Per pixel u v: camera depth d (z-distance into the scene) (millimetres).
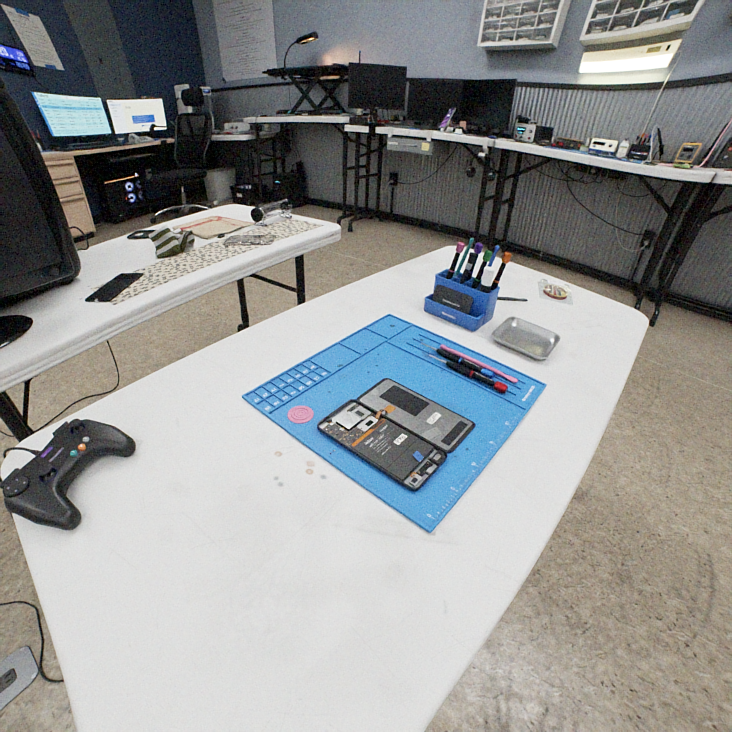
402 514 427
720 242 2131
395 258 2761
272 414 547
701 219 1800
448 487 456
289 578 365
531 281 969
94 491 427
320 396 580
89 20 3040
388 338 706
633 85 2016
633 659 789
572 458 494
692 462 1284
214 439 508
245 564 373
